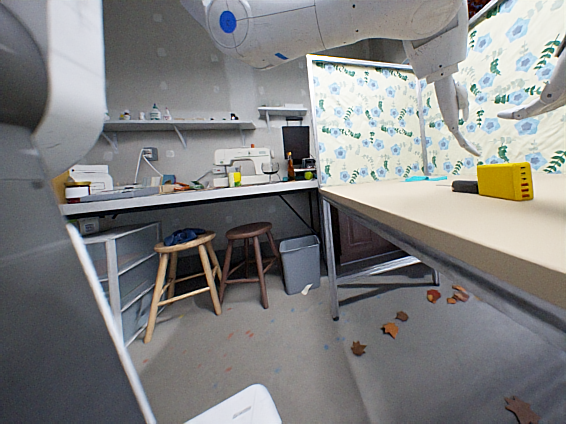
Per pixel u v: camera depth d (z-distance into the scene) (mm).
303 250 1162
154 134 1520
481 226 183
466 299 975
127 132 1469
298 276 1156
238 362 749
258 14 264
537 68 623
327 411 569
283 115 1829
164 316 1060
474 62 821
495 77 747
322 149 975
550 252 123
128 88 1479
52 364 96
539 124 631
